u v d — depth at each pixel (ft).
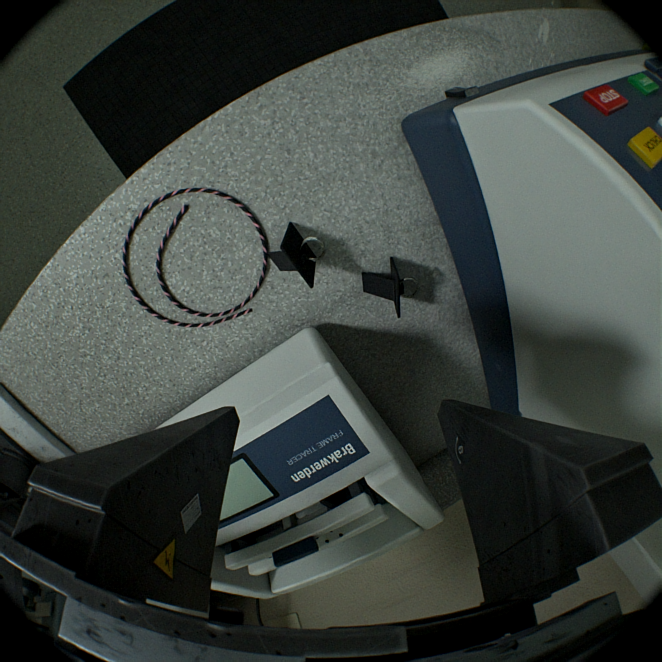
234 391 0.942
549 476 0.180
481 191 0.657
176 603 0.180
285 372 0.884
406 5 2.570
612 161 0.293
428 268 1.095
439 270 1.113
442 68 0.745
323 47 2.730
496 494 0.256
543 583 0.183
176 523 0.221
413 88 0.767
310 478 0.792
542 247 0.552
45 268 0.690
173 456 0.241
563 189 0.404
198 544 0.253
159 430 0.289
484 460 0.292
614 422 0.546
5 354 0.735
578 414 0.711
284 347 0.983
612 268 0.388
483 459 0.295
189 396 1.060
